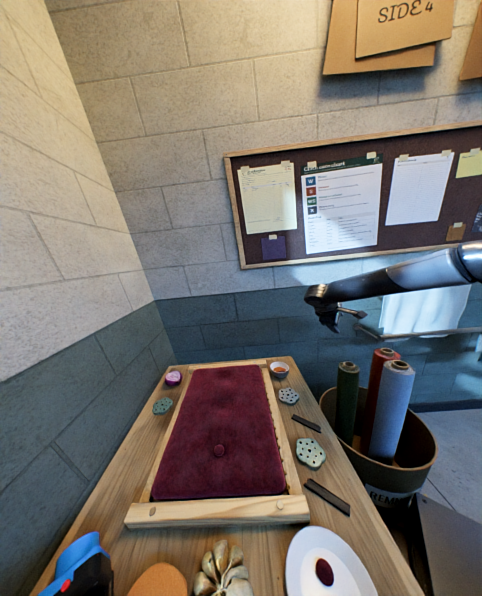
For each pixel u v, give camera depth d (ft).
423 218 2.370
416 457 2.468
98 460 1.466
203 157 2.150
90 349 1.565
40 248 1.300
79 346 1.469
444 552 1.630
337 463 1.335
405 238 2.466
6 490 0.936
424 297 2.411
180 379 2.337
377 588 0.838
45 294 1.281
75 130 1.816
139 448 1.598
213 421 1.581
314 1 1.698
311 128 2.048
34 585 0.979
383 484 2.040
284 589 0.859
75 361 1.415
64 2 1.701
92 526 1.140
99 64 1.856
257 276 2.696
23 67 1.399
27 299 1.169
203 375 2.248
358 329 3.040
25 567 0.957
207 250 2.555
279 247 2.504
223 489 1.138
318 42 1.797
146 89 1.927
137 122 2.029
